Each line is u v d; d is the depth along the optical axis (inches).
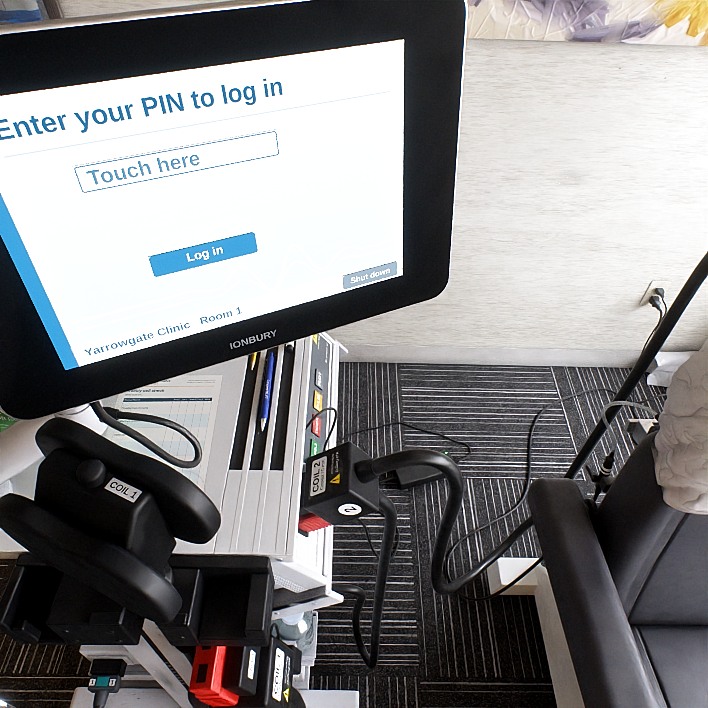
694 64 57.02
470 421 83.16
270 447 29.27
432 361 90.20
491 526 72.22
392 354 88.98
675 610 43.66
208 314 19.19
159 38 14.20
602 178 66.44
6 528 19.88
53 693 58.37
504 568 63.90
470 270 76.67
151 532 19.08
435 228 21.26
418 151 19.12
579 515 41.80
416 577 67.56
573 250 74.18
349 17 15.82
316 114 16.93
